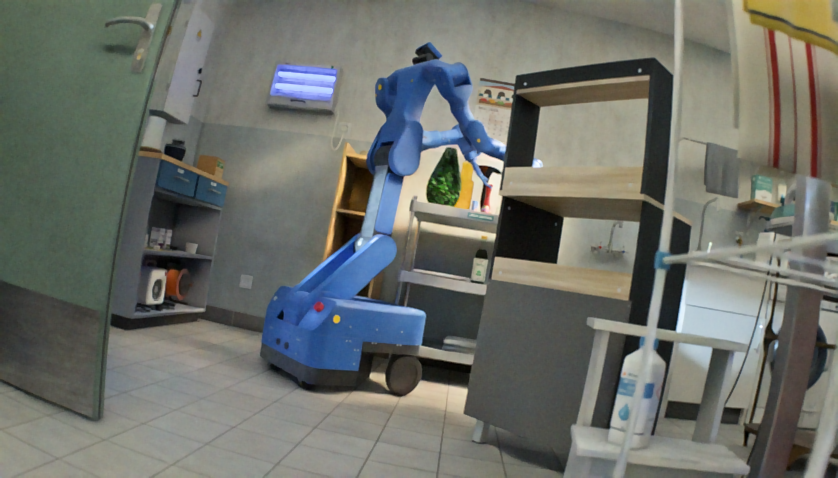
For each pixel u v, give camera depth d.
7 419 1.087
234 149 3.648
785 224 1.408
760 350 2.713
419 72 2.589
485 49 3.536
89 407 1.288
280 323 2.421
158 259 3.385
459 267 3.498
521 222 1.974
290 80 3.623
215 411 1.689
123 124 1.307
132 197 2.617
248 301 3.600
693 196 3.389
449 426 2.084
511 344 1.791
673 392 2.751
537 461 1.769
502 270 1.871
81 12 1.336
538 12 3.517
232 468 1.260
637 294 1.504
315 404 2.059
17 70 1.346
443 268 3.506
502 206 1.911
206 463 1.248
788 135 0.777
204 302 3.473
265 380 2.278
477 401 1.859
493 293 1.882
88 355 1.292
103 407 1.325
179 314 3.206
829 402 0.343
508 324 1.813
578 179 1.665
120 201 1.300
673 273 1.651
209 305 3.615
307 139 3.608
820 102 0.769
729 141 3.377
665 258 0.838
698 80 3.409
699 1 2.875
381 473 1.449
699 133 3.398
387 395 2.452
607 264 3.423
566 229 3.453
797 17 0.656
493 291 1.883
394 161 2.519
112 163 1.305
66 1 1.343
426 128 3.547
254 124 3.644
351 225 3.548
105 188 1.304
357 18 3.616
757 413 2.718
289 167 3.611
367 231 2.588
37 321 1.307
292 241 3.590
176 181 2.812
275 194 3.611
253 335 3.398
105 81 1.317
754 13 0.661
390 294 3.526
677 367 2.755
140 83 1.309
